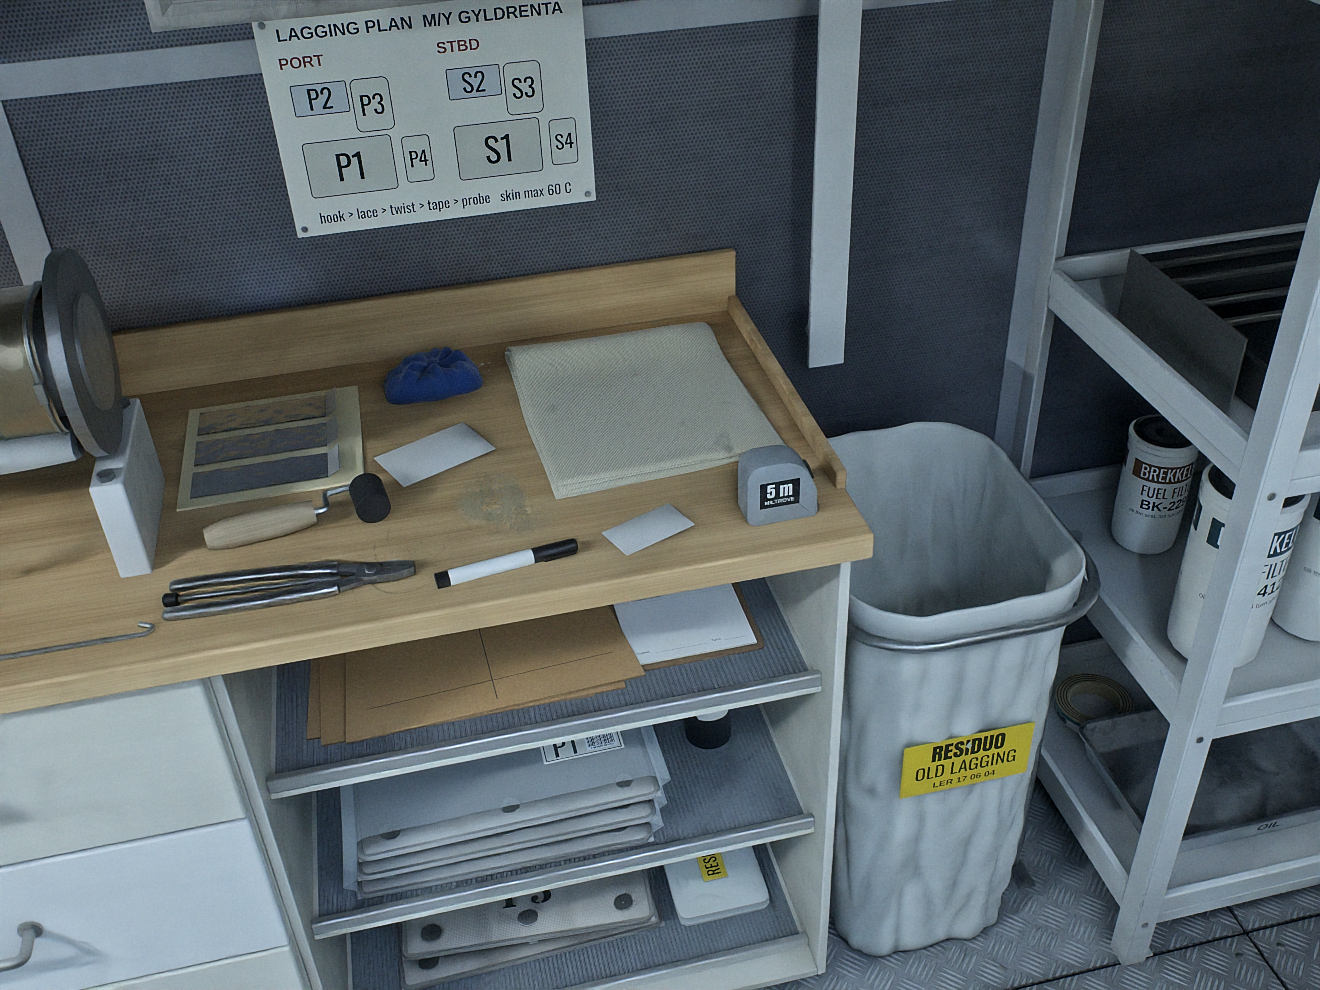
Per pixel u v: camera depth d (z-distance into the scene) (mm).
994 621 1441
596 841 1570
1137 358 1504
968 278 1690
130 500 1183
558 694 1445
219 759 1233
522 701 1437
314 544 1252
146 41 1301
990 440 1702
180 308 1466
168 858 1291
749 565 1217
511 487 1317
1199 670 1482
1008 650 1486
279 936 1394
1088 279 1718
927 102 1536
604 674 1467
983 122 1568
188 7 1107
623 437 1375
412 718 1421
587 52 1410
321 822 1627
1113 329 1545
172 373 1493
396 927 1768
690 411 1415
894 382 1758
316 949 1495
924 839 1668
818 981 1792
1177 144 1649
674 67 1441
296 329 1498
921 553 1865
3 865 1253
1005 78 1542
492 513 1281
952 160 1587
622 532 1229
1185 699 1521
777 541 1229
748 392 1447
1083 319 1611
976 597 1829
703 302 1603
